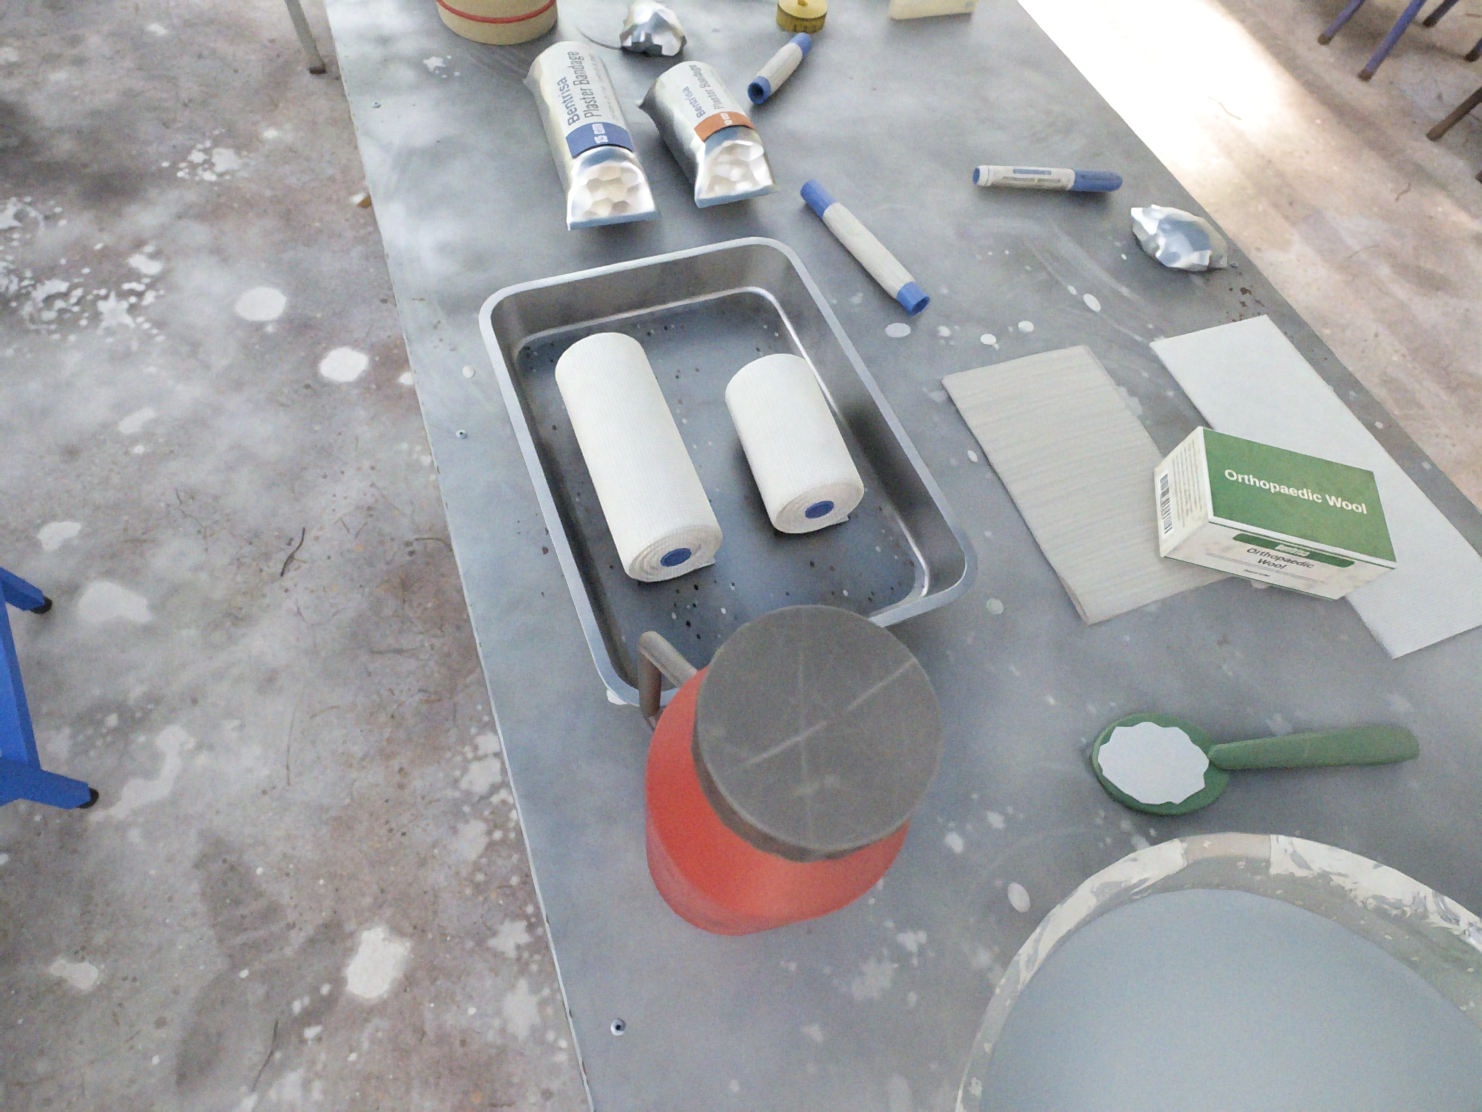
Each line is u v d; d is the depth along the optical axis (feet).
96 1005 3.225
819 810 0.617
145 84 5.866
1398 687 1.630
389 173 2.032
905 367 1.902
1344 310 6.111
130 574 4.089
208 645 3.959
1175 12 8.021
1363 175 6.996
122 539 4.175
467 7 2.247
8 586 3.678
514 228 1.985
